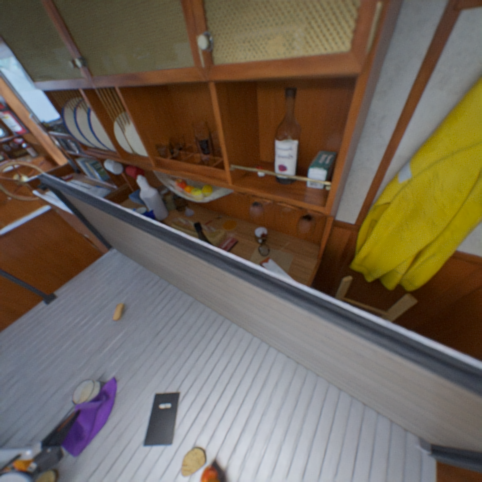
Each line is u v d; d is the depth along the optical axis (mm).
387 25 348
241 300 641
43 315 1078
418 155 552
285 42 380
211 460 634
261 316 642
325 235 848
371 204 768
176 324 959
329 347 513
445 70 465
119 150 1036
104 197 1629
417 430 578
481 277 740
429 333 969
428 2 417
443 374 287
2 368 906
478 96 430
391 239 726
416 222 631
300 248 1039
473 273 746
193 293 971
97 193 1629
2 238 1150
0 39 867
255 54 418
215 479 557
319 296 371
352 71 353
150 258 958
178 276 896
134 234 810
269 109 710
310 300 374
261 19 376
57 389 824
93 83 741
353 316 340
